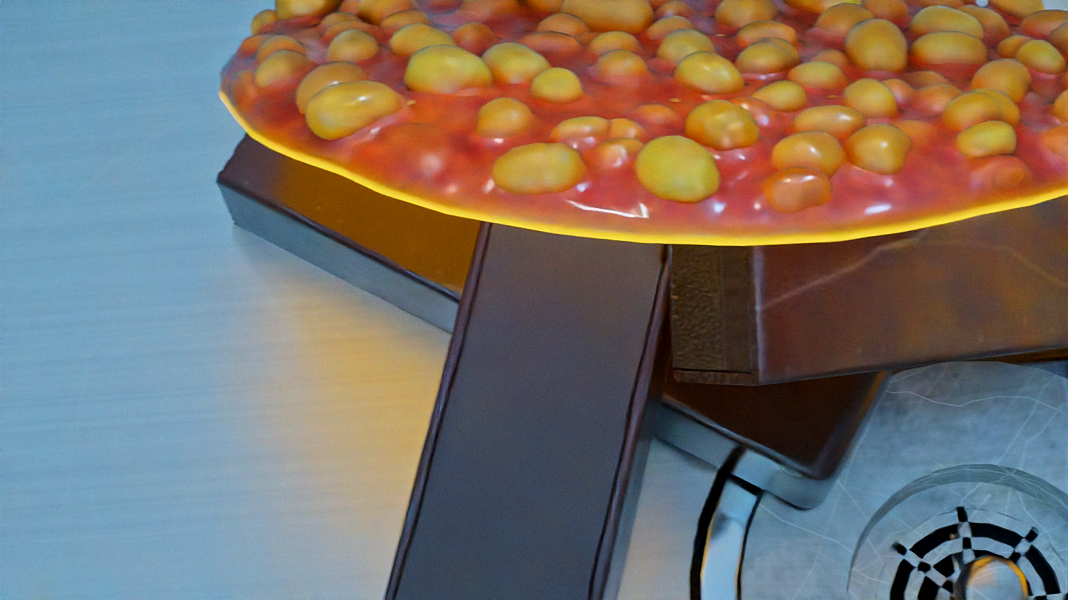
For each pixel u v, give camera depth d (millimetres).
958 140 304
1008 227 345
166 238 394
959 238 340
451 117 310
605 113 309
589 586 344
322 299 391
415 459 384
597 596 344
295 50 335
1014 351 345
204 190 397
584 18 344
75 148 398
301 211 374
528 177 289
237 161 377
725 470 380
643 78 321
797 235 287
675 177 285
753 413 363
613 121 301
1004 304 344
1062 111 315
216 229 395
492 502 347
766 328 323
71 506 380
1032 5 366
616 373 345
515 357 347
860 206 291
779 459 361
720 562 379
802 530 378
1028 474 382
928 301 337
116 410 385
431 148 299
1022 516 388
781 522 378
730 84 315
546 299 347
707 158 286
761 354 323
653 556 380
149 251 393
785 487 372
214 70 403
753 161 296
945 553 386
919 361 337
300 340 389
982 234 342
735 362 328
